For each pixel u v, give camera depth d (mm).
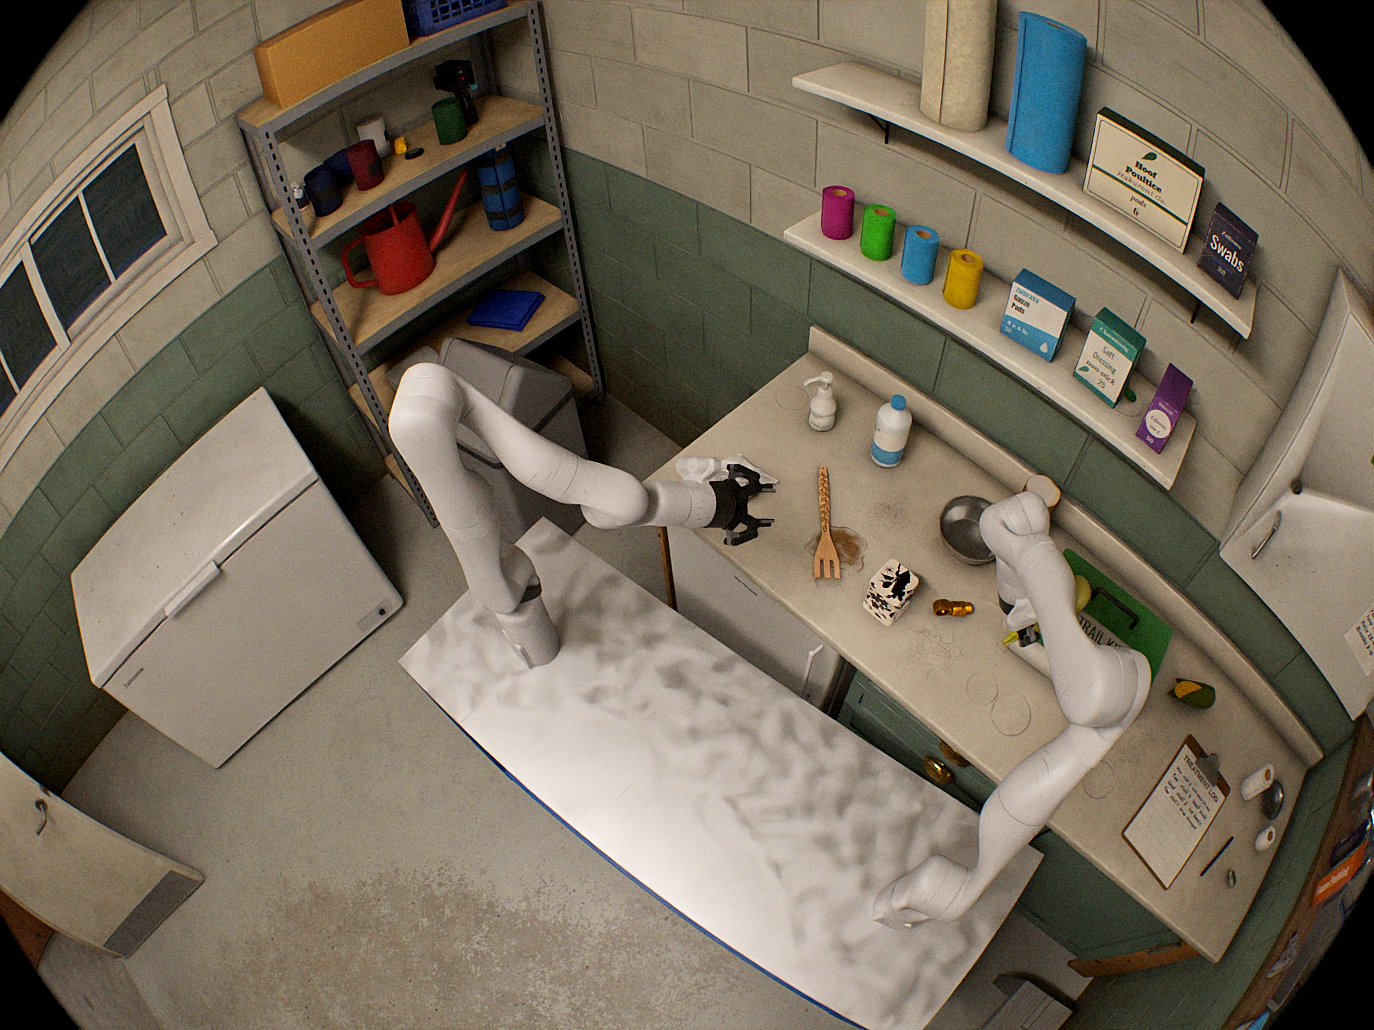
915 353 1657
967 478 1673
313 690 2428
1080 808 1196
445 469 928
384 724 2350
